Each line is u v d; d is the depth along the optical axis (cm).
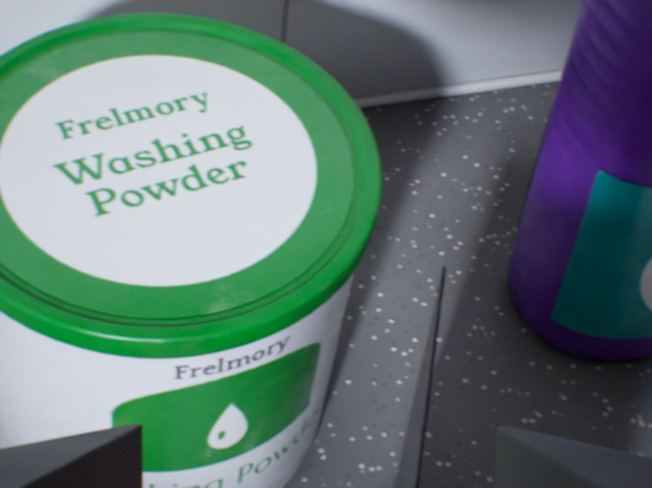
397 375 61.0
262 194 49.2
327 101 52.4
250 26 65.7
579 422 60.4
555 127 56.8
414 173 68.6
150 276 46.5
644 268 57.5
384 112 71.0
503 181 68.8
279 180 49.6
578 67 53.9
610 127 53.2
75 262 46.5
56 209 47.9
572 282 59.0
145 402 47.9
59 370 47.4
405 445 52.8
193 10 64.1
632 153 53.4
